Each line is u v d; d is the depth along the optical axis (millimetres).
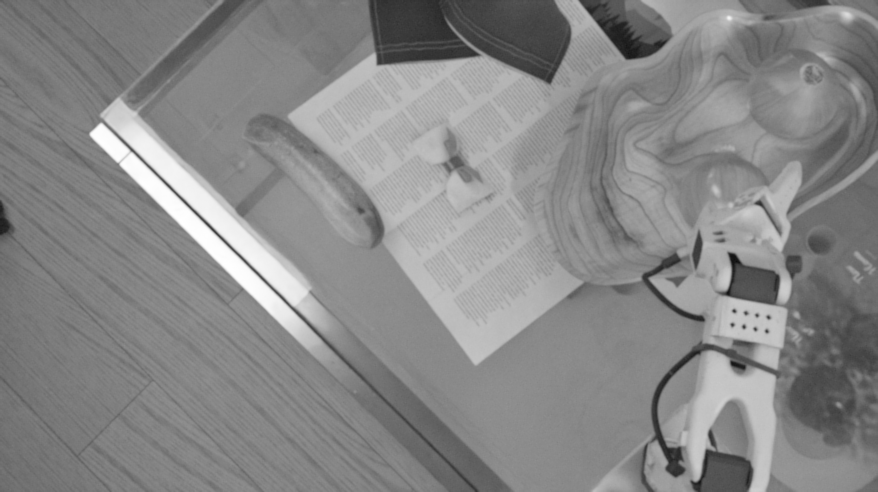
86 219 2129
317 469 2057
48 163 2146
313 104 1161
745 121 1147
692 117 1148
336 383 2082
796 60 1066
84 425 2069
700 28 1128
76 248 2121
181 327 2098
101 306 2103
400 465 2059
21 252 2119
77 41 2184
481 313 1128
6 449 2062
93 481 2053
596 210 1125
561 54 1167
